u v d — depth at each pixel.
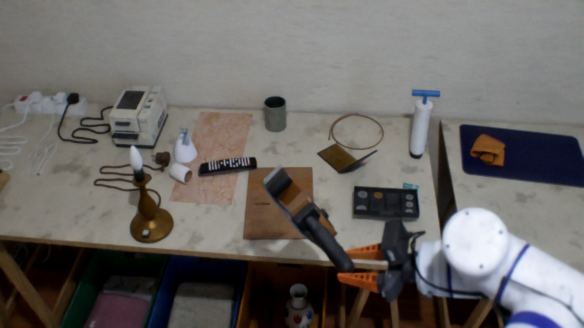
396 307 1.680
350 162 1.799
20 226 1.615
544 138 1.874
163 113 1.947
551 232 1.558
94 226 1.612
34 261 2.222
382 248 0.965
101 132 1.942
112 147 1.888
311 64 1.909
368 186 1.719
